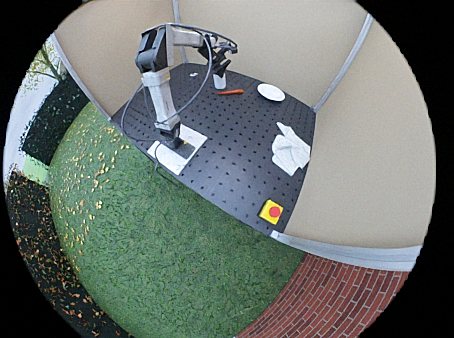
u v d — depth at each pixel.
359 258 0.067
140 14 0.215
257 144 0.550
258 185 0.483
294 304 0.507
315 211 0.301
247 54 0.611
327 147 0.390
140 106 0.661
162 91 0.285
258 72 0.707
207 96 0.671
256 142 0.554
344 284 0.272
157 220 1.088
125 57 0.431
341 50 0.202
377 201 0.093
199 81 0.741
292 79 0.601
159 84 0.253
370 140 0.148
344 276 0.326
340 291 0.255
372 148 0.138
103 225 1.003
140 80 0.681
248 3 0.229
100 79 0.387
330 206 0.243
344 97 0.309
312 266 0.716
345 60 0.233
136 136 0.569
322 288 0.422
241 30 0.447
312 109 0.665
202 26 0.492
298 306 0.453
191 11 0.362
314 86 0.533
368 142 0.155
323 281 0.472
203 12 0.364
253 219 0.436
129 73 0.555
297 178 0.494
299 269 0.842
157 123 0.388
